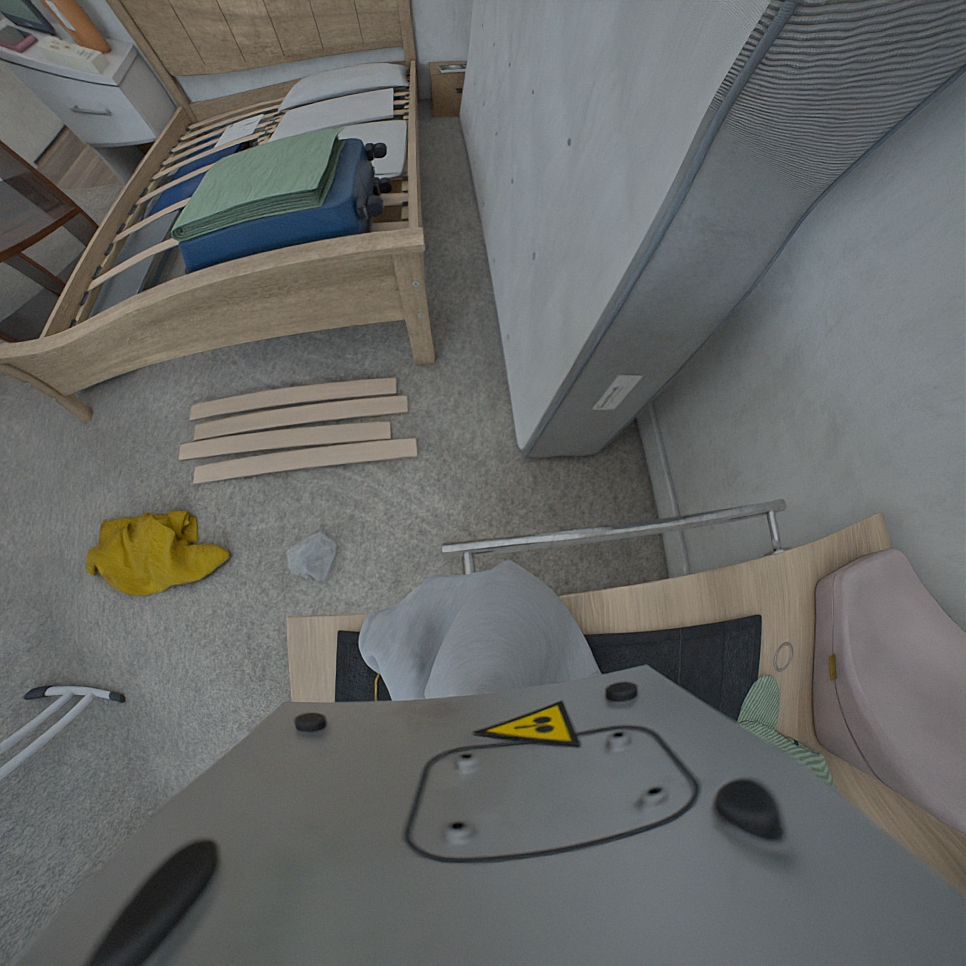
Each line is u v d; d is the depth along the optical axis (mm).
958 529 273
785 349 544
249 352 1283
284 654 983
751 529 697
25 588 999
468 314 1311
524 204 876
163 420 1209
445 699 79
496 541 431
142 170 1313
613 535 431
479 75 1154
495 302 1327
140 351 978
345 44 1418
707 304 531
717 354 760
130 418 1217
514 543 429
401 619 295
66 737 846
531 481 1129
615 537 433
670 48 273
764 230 373
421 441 1170
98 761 825
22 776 822
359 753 57
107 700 887
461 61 1595
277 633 1001
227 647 984
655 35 286
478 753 55
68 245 1674
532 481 1129
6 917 747
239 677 958
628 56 329
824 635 266
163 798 796
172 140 1477
